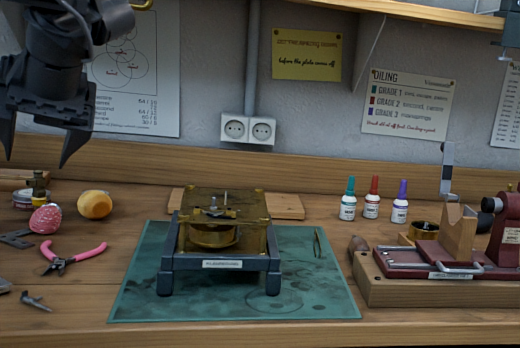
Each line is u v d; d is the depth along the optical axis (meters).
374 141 1.355
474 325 0.819
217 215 0.787
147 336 0.699
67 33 0.661
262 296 0.806
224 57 1.214
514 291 0.874
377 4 1.007
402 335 0.793
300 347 0.758
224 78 1.227
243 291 0.813
